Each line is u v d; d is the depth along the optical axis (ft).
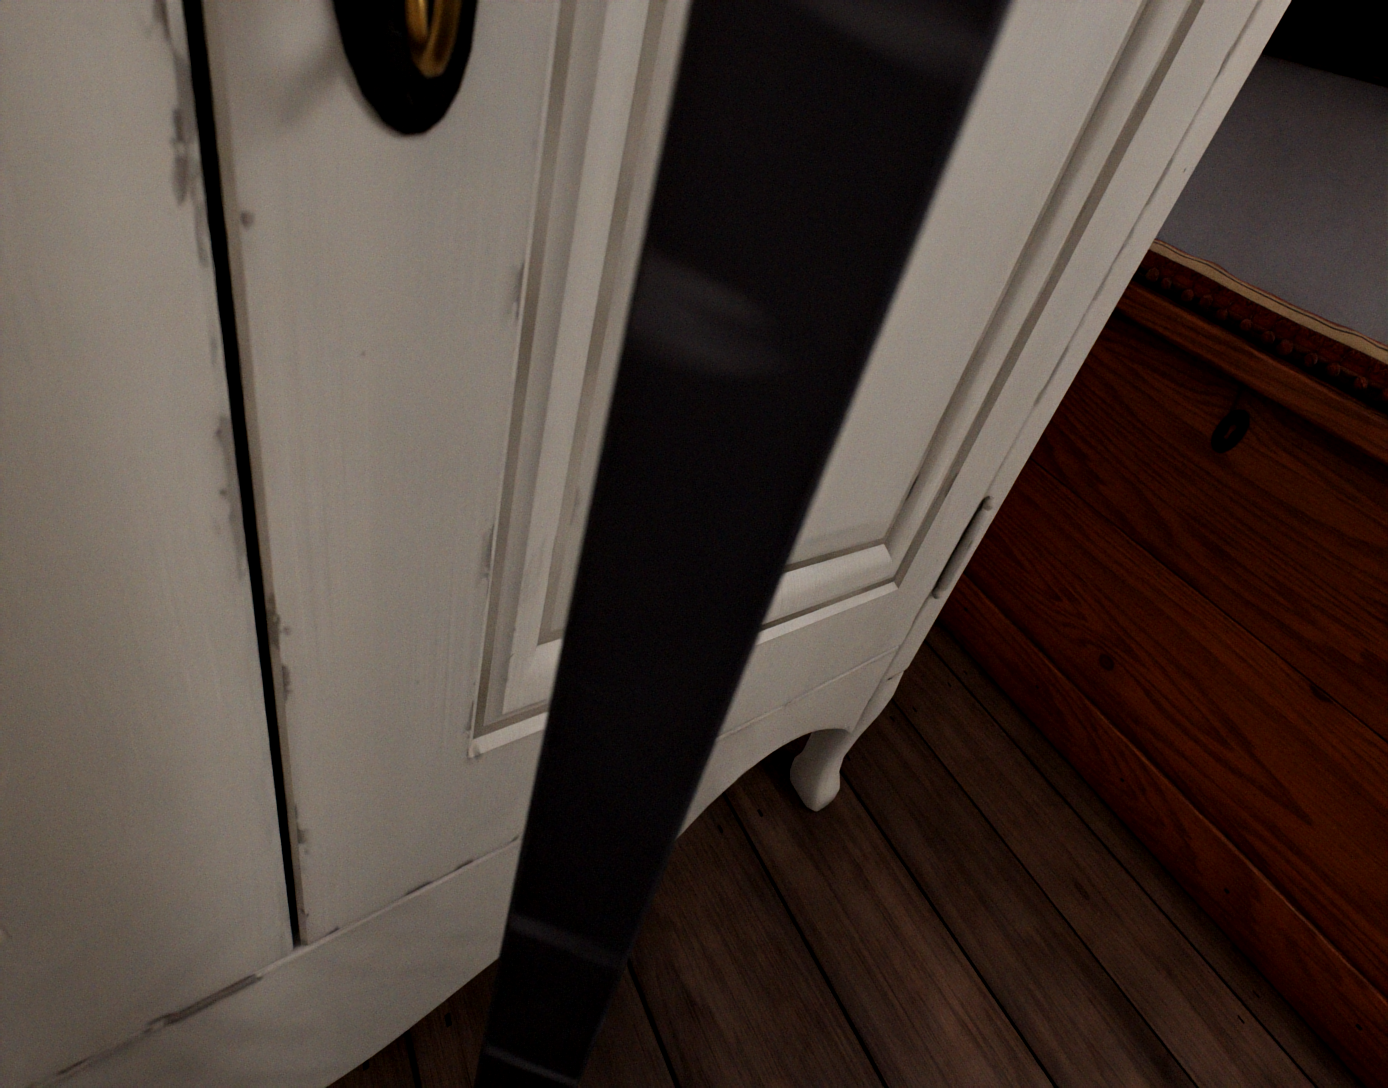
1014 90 0.736
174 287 0.346
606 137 0.462
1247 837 2.246
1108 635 2.548
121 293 0.334
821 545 1.076
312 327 0.399
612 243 0.541
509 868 0.947
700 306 0.204
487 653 0.681
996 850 2.193
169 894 0.566
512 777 0.815
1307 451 2.024
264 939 0.679
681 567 0.252
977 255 0.878
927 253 0.801
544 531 0.634
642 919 0.377
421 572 0.552
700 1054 1.426
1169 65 0.906
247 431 0.414
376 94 0.353
